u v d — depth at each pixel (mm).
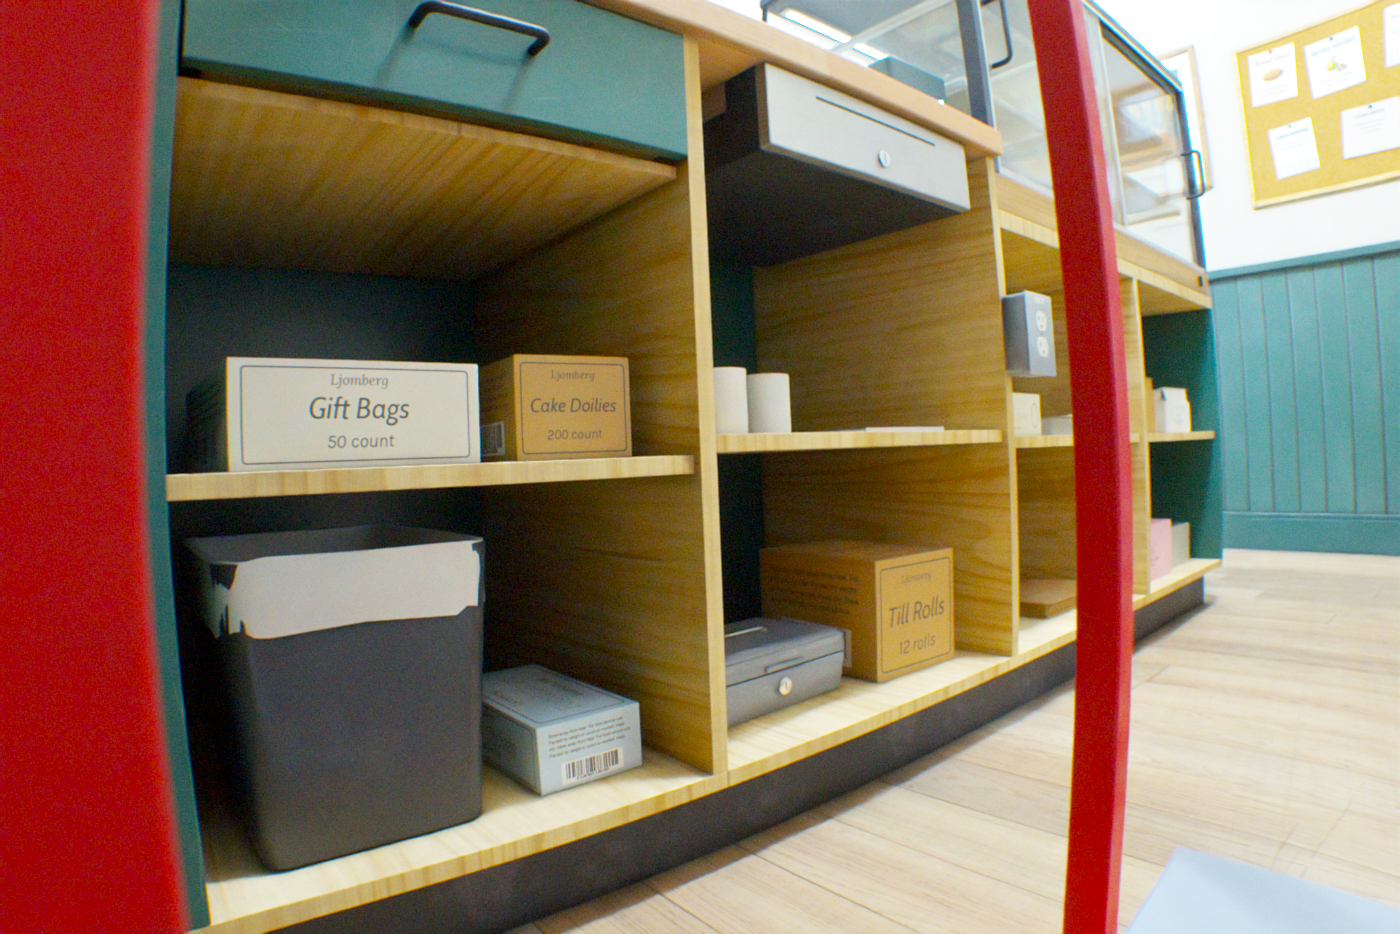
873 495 1327
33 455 88
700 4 755
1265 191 2542
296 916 511
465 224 891
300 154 638
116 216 95
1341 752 894
